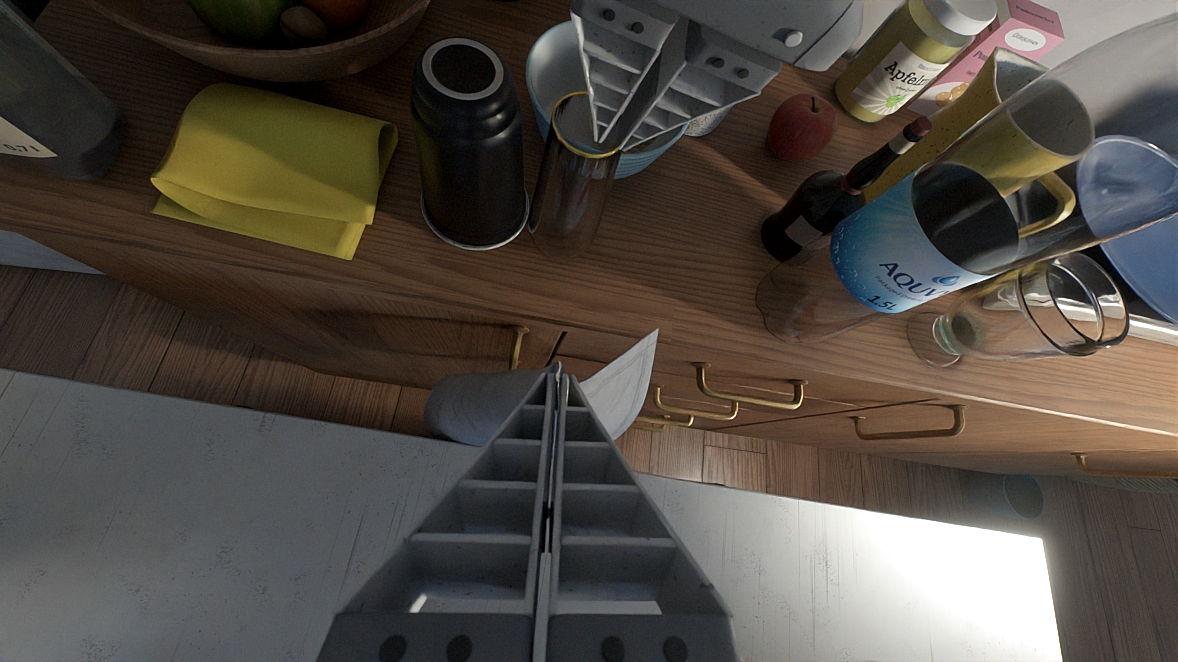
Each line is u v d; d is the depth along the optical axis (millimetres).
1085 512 1499
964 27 416
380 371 813
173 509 331
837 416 695
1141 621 1420
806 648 403
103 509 322
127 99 348
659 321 395
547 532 384
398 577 93
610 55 175
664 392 681
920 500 1371
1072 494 1509
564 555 97
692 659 77
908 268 270
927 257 257
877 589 435
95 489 325
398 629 77
